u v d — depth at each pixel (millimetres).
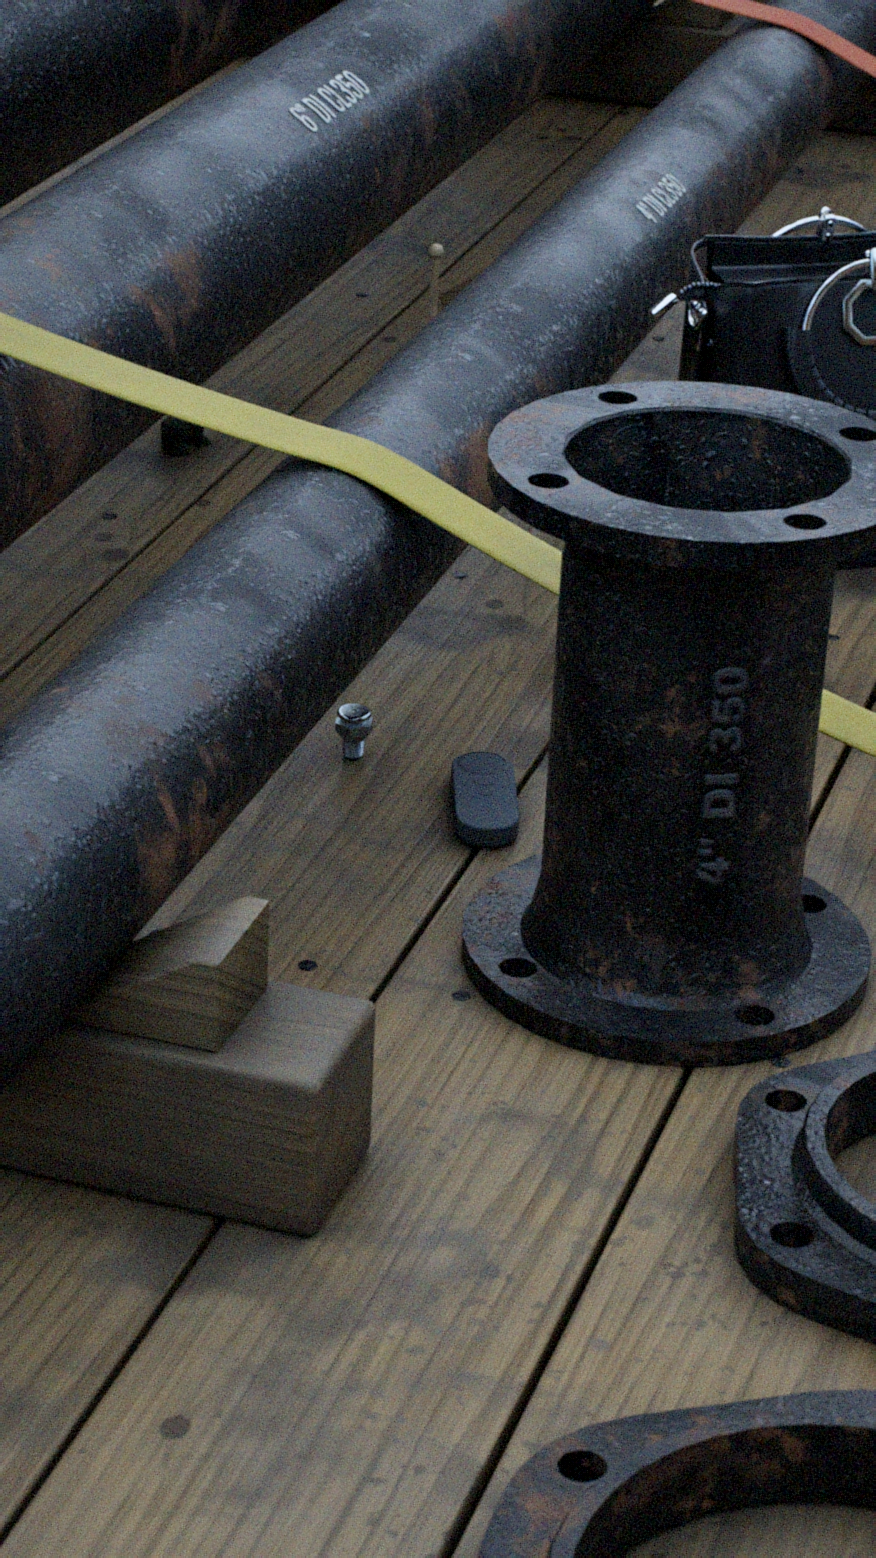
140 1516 1394
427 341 2150
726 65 2820
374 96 2580
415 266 2953
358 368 2700
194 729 1655
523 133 3363
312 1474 1424
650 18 3437
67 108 2676
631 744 1707
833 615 2284
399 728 2095
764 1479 1408
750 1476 1405
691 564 1606
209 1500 1405
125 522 2385
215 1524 1391
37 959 1476
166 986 1554
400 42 2679
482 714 2119
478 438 2057
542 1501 1374
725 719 1692
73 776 1568
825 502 1652
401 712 2117
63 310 2073
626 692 1696
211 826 1662
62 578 2288
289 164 2411
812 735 1743
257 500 1892
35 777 1557
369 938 1850
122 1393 1469
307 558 1829
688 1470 1388
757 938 1767
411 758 2057
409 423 2012
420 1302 1540
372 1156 1649
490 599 2286
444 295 2869
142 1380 1478
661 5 3458
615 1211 1623
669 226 2472
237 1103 1558
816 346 2276
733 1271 1574
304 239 2409
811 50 2936
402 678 2163
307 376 2680
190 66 2941
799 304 2264
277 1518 1396
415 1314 1531
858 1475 1409
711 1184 1640
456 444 2029
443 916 1875
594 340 2275
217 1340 1507
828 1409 1438
